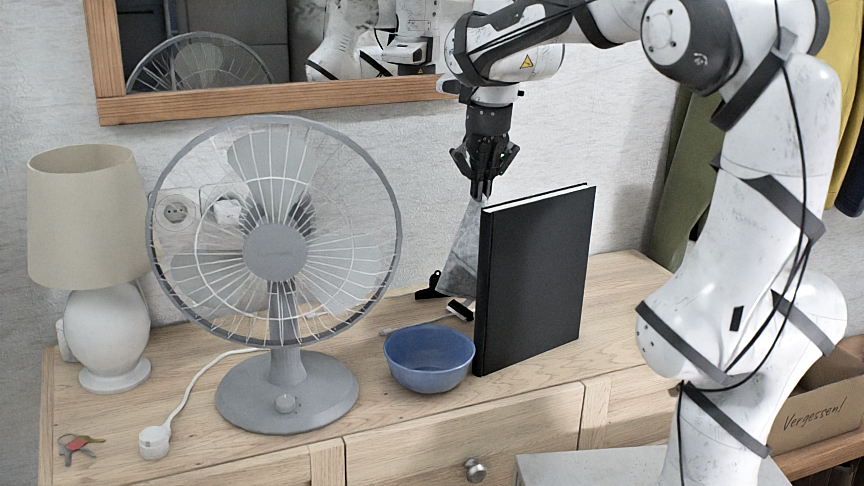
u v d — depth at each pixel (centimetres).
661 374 85.6
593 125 160.2
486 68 109.0
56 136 120.5
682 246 170.4
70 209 104.9
